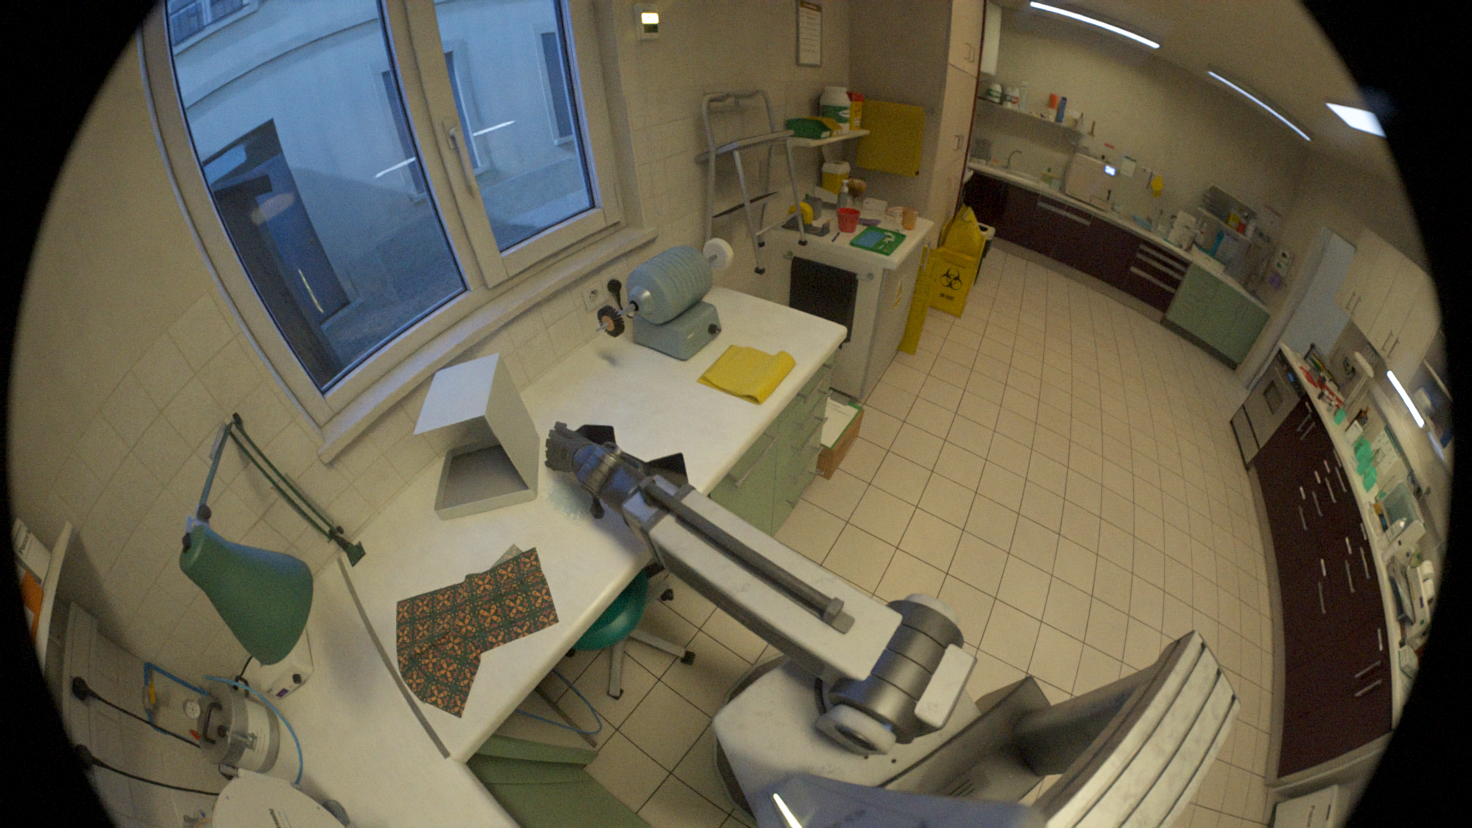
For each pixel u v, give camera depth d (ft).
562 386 3.591
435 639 2.058
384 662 1.950
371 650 1.992
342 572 2.360
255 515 1.748
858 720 1.189
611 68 2.733
